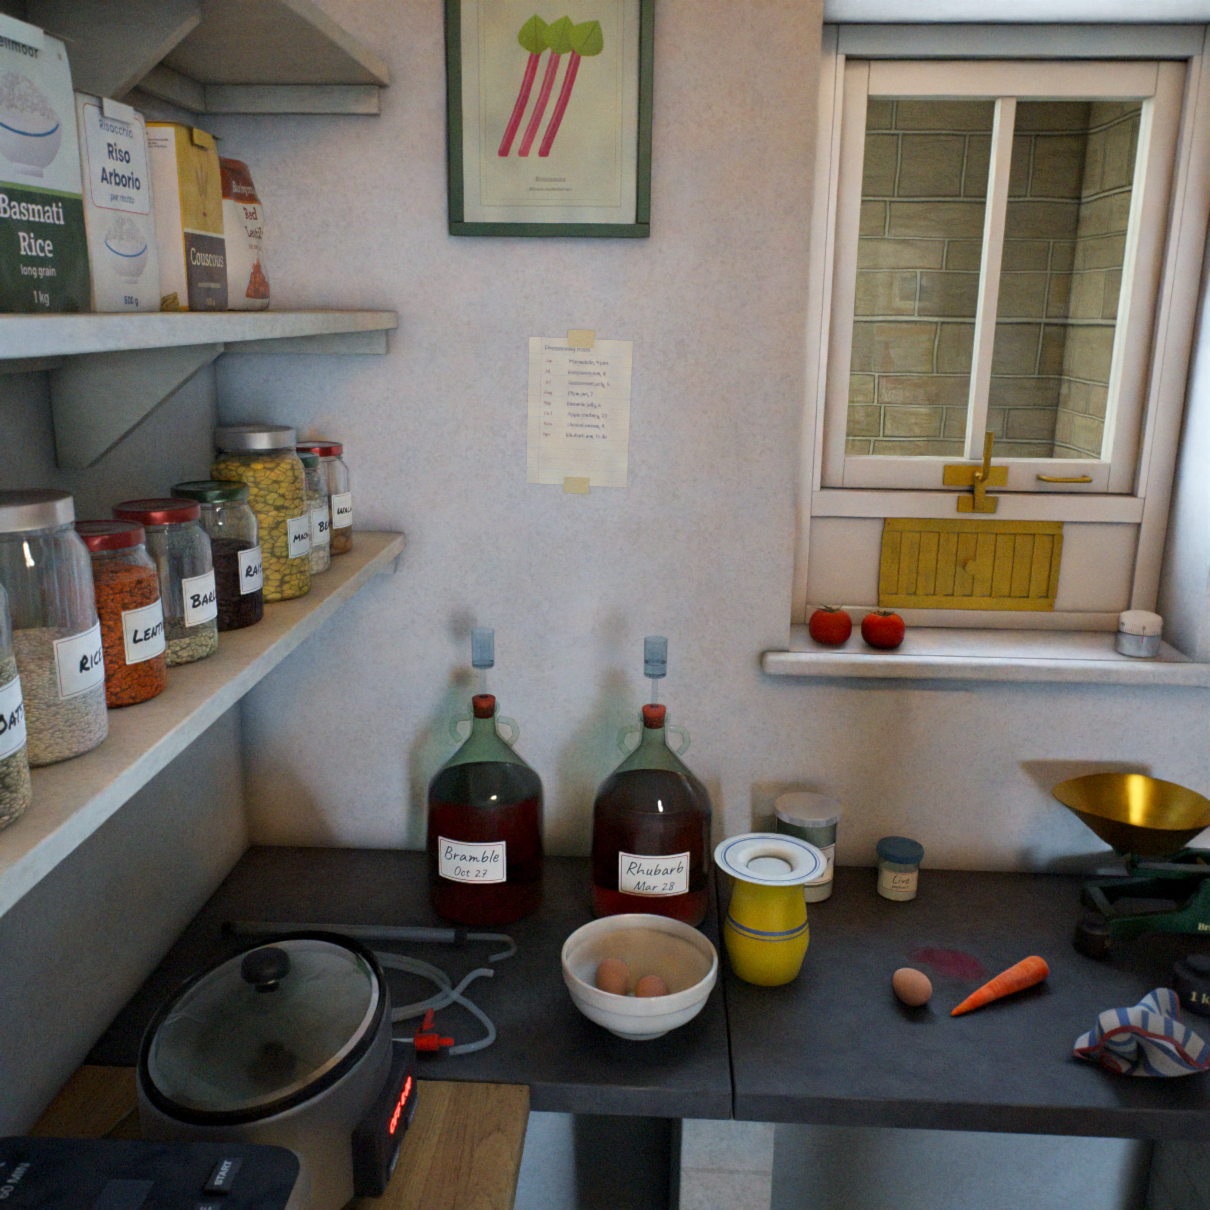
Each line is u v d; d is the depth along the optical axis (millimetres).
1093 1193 1922
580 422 1648
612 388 1634
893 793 1764
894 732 1740
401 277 1612
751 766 1766
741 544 1681
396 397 1654
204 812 1654
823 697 1732
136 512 1022
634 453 1656
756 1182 1360
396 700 1769
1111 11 1556
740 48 1516
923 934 1599
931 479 1814
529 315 1615
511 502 1683
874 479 1818
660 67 1527
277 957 1098
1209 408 1664
